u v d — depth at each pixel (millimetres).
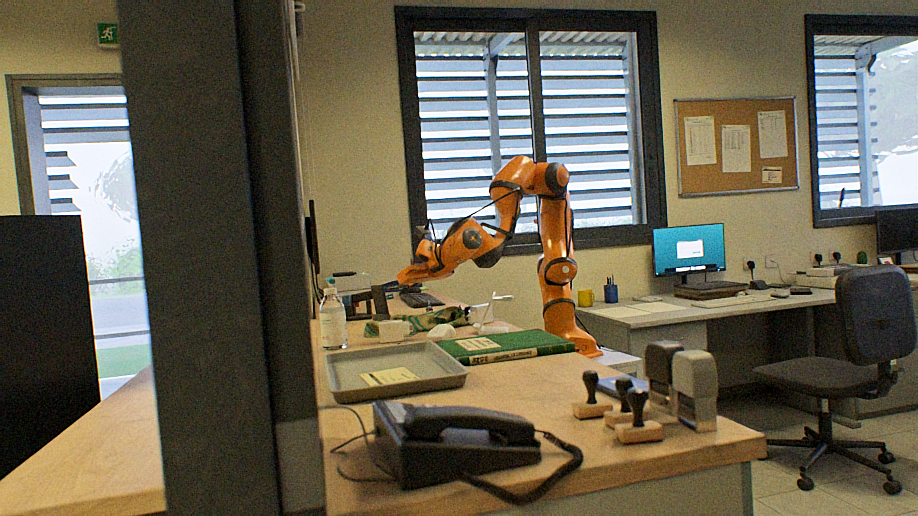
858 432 3050
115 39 2775
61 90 2820
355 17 3090
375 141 3136
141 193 522
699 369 824
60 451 950
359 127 3113
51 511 745
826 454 2817
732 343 3615
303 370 575
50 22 2748
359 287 2968
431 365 1341
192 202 533
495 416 756
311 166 3060
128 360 6580
